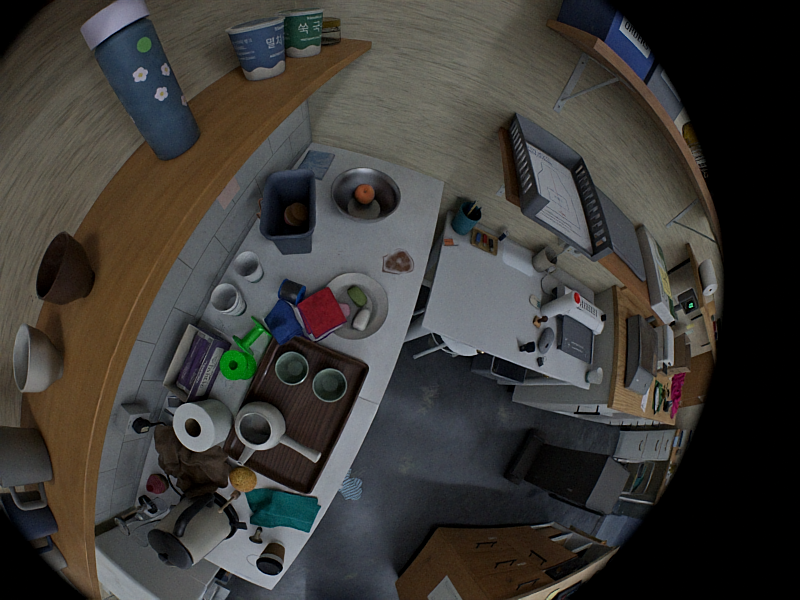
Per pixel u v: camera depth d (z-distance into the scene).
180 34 0.195
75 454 0.108
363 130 0.706
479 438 1.129
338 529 0.962
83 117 0.148
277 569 0.264
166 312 0.461
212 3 0.190
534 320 0.669
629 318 0.465
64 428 0.117
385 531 0.935
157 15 0.135
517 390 1.107
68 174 0.168
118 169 0.247
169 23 0.163
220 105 0.274
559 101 0.280
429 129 0.595
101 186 0.230
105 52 0.078
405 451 1.152
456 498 0.981
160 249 0.185
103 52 0.077
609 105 0.173
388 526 0.951
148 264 0.180
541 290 0.716
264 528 0.388
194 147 0.236
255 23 0.206
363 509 1.017
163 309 0.449
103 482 0.268
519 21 0.177
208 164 0.221
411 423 1.215
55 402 0.127
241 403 0.521
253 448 0.413
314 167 0.756
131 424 0.350
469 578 0.348
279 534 0.381
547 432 1.049
